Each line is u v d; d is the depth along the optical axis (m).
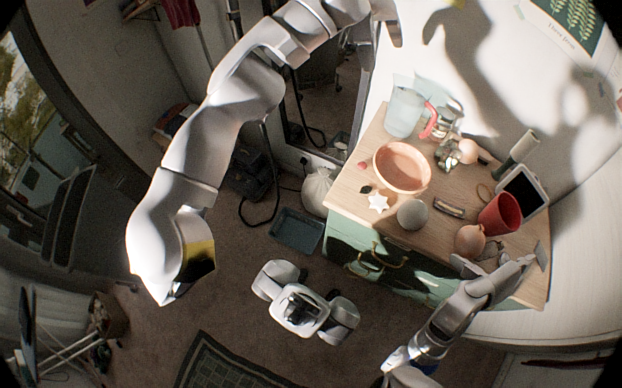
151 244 0.127
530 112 0.300
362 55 0.221
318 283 1.137
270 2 0.464
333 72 0.634
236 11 0.423
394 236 0.403
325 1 0.120
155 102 1.106
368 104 0.693
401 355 0.227
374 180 0.469
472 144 0.424
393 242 0.457
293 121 0.994
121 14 0.464
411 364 0.206
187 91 1.289
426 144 0.522
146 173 1.359
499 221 0.306
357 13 0.133
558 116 0.219
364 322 1.004
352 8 0.126
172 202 0.143
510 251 0.347
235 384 0.807
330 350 0.932
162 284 0.133
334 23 0.138
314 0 0.118
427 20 0.324
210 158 0.160
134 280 0.719
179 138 0.149
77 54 0.374
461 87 0.424
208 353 0.906
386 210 0.430
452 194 0.440
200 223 0.182
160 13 0.626
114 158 1.008
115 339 0.818
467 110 0.467
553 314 0.194
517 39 0.187
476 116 0.459
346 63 0.576
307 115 0.904
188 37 0.764
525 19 0.124
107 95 0.727
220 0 0.508
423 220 0.361
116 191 0.693
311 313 0.372
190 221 0.164
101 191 0.586
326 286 1.126
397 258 0.532
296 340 0.971
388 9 0.176
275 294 0.477
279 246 1.257
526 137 0.295
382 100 0.644
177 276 0.134
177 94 1.246
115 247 0.634
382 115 0.583
